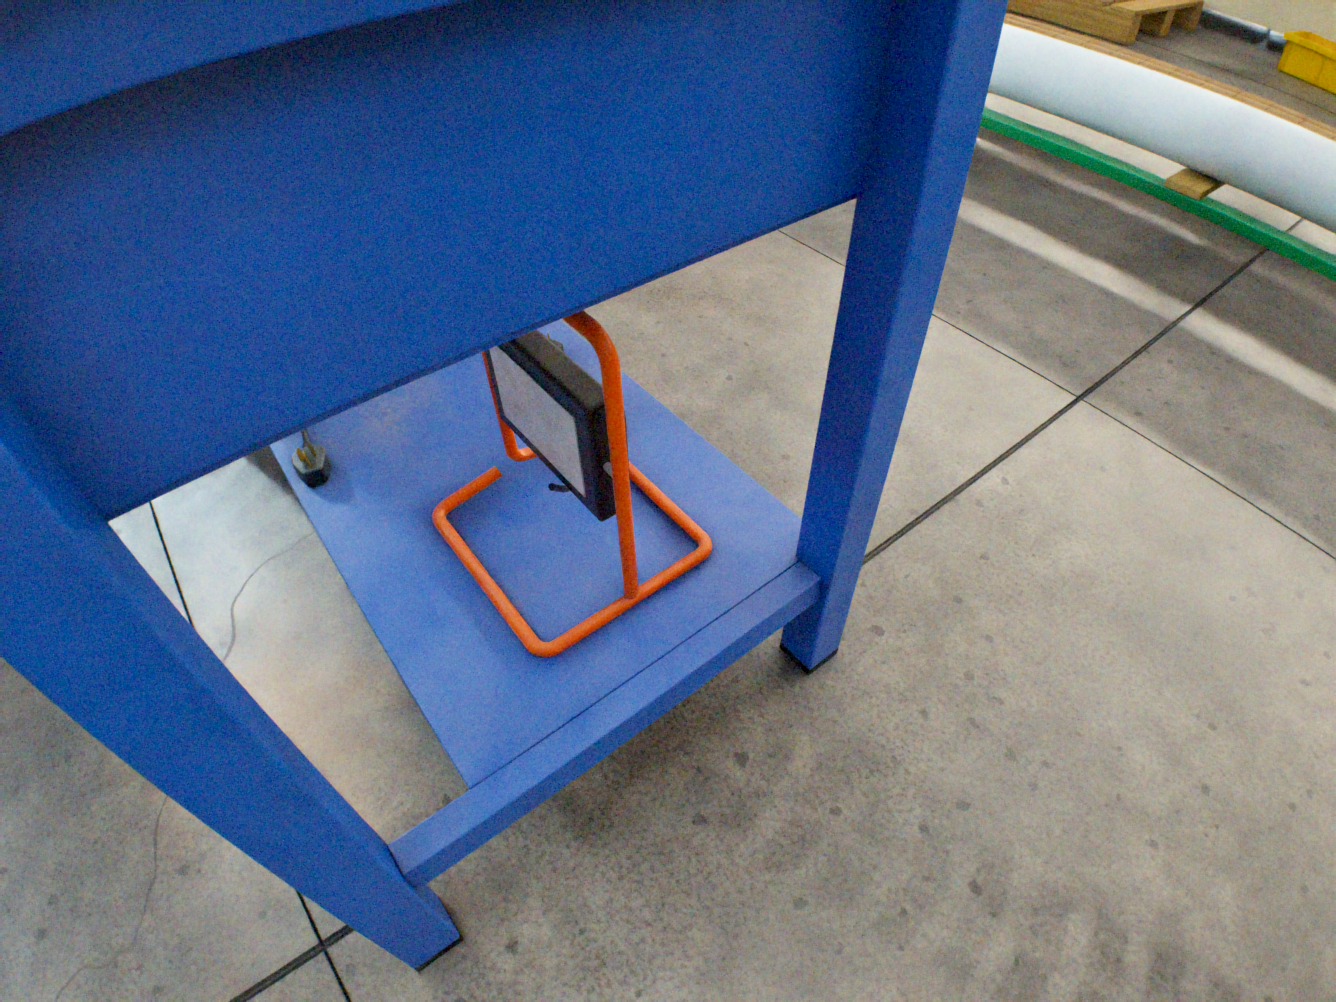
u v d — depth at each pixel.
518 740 0.611
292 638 0.884
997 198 1.723
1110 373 1.266
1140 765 0.771
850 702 0.830
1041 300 1.411
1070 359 1.279
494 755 0.601
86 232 0.219
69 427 0.249
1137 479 1.074
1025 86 1.617
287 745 0.406
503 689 0.643
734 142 0.377
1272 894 0.667
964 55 0.384
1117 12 2.775
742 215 0.413
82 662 0.257
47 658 0.246
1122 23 2.783
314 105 0.244
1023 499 1.046
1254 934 0.642
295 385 0.301
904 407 0.594
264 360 0.286
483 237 0.318
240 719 0.330
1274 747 0.778
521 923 0.671
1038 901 0.679
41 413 0.239
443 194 0.295
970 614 0.911
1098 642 0.881
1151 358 1.286
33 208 0.204
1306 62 2.680
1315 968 0.610
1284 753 0.772
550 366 0.577
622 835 0.730
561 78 0.297
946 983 0.633
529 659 0.663
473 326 0.342
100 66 0.172
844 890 0.692
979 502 1.042
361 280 0.294
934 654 0.873
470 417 0.892
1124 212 1.697
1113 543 0.989
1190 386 1.232
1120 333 1.338
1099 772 0.768
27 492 0.212
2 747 0.766
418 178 0.284
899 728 0.808
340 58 0.240
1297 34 2.727
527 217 0.327
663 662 0.662
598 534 0.765
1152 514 1.026
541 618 0.694
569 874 0.703
